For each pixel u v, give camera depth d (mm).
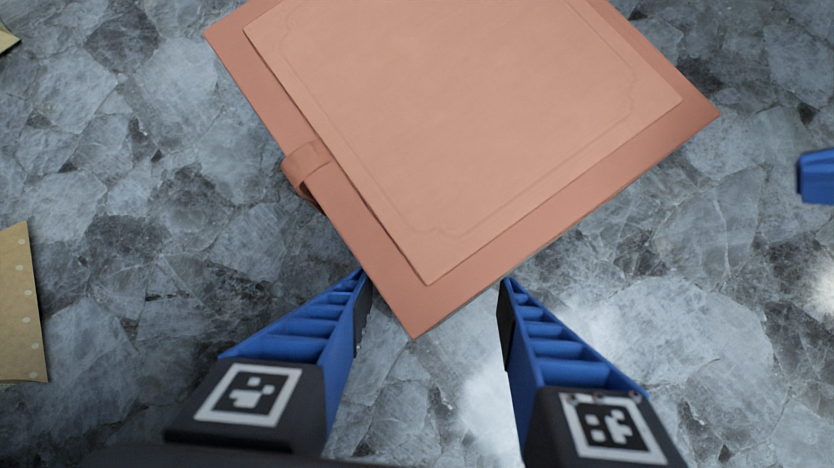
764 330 289
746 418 278
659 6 341
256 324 301
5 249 301
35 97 344
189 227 317
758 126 318
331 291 139
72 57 350
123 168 329
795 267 297
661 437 86
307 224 315
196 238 316
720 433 277
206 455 70
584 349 116
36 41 354
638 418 90
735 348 287
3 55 353
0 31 339
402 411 287
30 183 329
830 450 273
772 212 305
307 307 129
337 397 119
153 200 323
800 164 89
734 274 297
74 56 350
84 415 293
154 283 310
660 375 286
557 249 305
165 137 333
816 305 291
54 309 308
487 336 294
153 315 305
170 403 293
